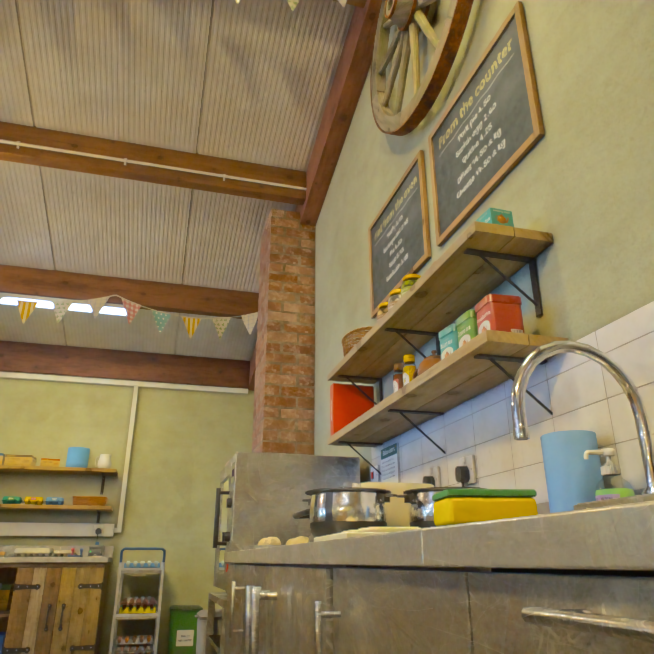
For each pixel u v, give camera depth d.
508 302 1.537
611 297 1.358
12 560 4.722
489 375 1.679
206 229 4.799
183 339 6.010
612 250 1.370
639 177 1.310
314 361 4.072
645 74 1.323
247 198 4.565
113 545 5.502
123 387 6.031
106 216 4.612
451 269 1.729
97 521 5.491
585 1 1.557
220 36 3.534
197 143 4.140
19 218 4.567
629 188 1.336
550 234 1.590
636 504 0.377
